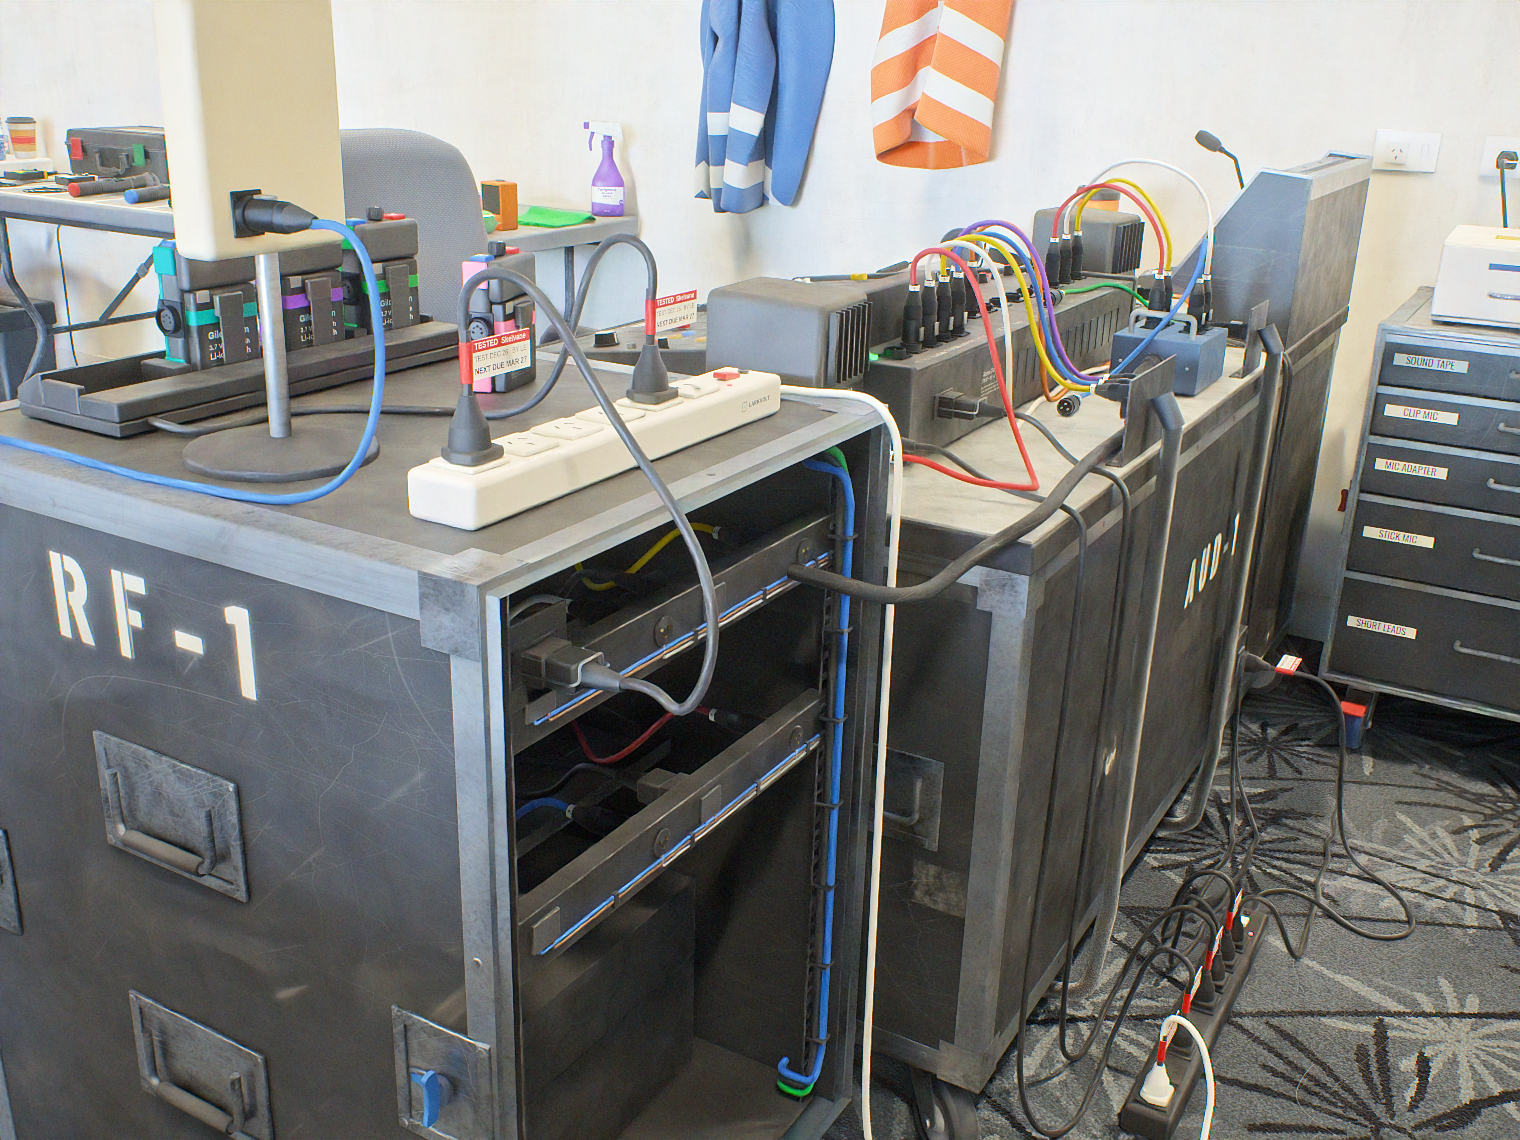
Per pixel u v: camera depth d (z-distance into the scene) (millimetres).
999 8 3027
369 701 924
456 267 2545
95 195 3774
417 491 951
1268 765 2569
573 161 3757
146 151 4004
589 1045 1375
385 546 906
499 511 954
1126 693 1784
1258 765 2568
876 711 1487
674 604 1097
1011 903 1528
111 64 4526
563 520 968
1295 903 2156
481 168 3913
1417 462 2433
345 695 934
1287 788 2491
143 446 1108
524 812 1205
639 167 3661
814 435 1186
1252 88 2892
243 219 987
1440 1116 1732
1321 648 3079
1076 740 1625
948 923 1515
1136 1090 1710
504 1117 978
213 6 946
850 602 1331
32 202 3703
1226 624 2159
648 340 1114
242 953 1074
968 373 1638
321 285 1311
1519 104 2671
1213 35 2901
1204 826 2362
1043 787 1547
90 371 1182
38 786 1153
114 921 1152
